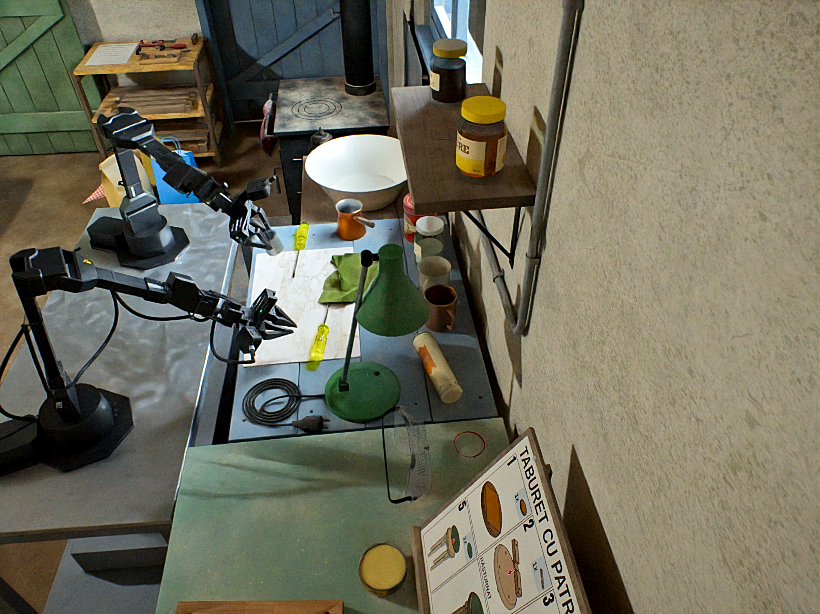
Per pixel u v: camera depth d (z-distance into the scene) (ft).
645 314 2.098
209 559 3.469
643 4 1.938
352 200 5.941
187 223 6.380
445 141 3.626
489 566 2.911
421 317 3.912
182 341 5.119
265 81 12.640
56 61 11.089
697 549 1.878
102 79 11.694
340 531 3.582
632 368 2.237
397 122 3.826
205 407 6.252
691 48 1.690
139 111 11.017
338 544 3.525
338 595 3.314
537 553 2.672
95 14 11.083
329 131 7.773
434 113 3.900
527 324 3.652
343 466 3.904
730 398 1.640
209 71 11.965
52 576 6.061
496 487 3.056
